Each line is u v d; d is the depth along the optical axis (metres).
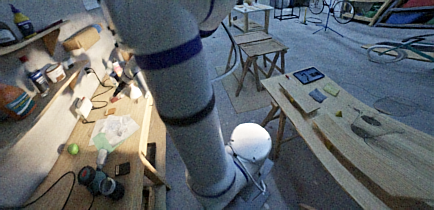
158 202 0.888
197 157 0.260
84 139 0.784
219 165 0.295
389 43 2.402
